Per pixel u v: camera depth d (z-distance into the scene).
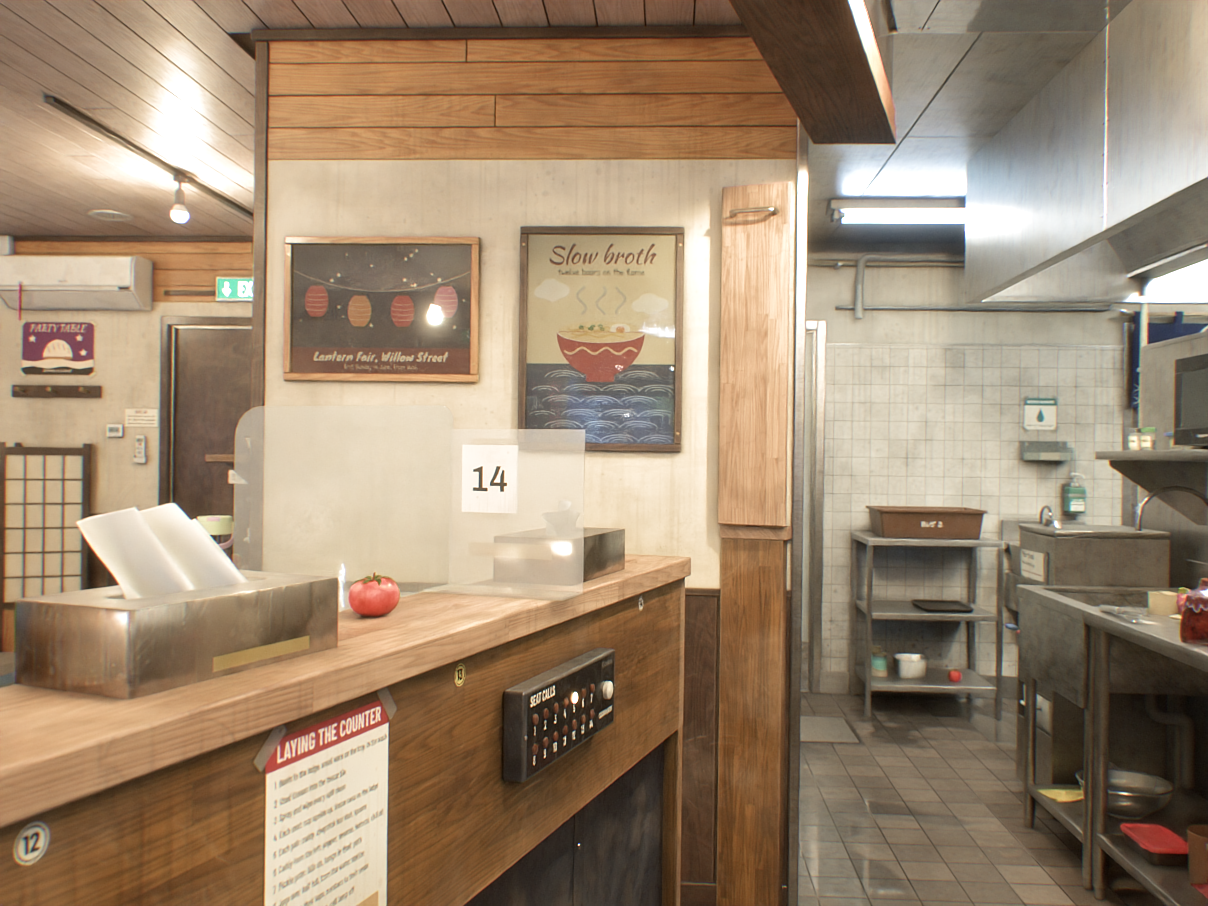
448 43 2.994
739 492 2.889
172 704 0.780
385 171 3.004
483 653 1.217
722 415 2.907
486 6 2.831
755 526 2.908
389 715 1.031
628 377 2.958
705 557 2.954
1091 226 2.931
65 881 0.675
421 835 1.091
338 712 0.951
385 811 1.025
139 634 0.799
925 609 5.314
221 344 6.005
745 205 2.887
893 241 5.710
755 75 2.946
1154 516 3.986
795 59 2.311
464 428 2.991
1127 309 5.674
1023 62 3.123
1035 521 5.669
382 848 1.021
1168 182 2.480
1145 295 4.119
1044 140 3.312
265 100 3.013
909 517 5.306
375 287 2.998
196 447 6.013
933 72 3.214
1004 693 5.702
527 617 1.301
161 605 0.820
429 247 2.989
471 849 1.195
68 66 3.318
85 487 5.904
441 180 2.995
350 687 0.948
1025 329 5.703
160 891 0.752
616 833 1.738
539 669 1.366
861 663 5.747
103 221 5.573
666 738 1.976
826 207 4.914
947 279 5.726
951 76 3.245
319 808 0.925
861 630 5.747
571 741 1.392
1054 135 3.225
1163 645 2.623
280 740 0.874
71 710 0.758
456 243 2.976
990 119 3.648
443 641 1.105
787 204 2.846
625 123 2.966
